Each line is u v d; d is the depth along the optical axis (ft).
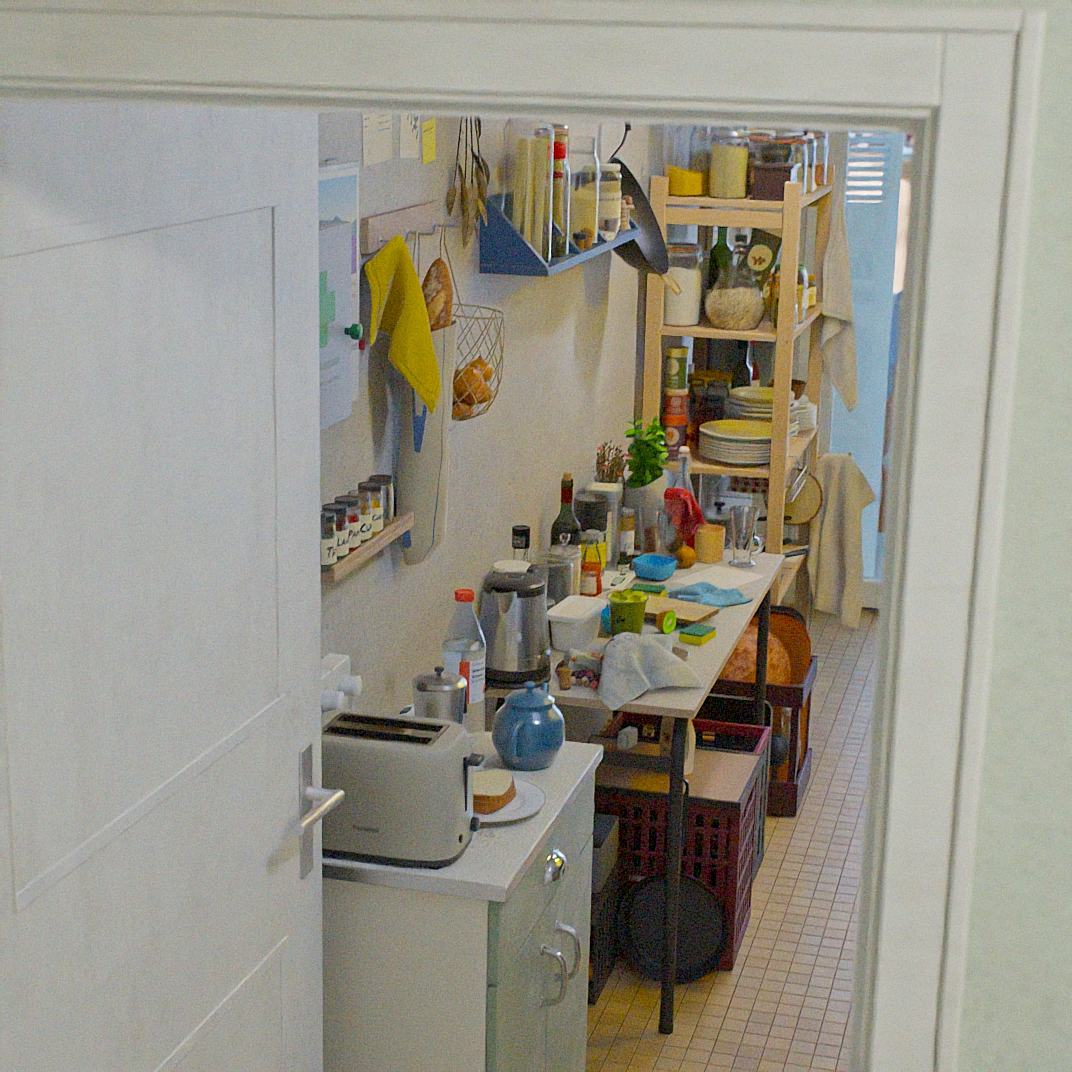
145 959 7.874
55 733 7.024
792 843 17.529
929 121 4.686
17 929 6.902
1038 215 4.675
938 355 4.778
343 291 9.877
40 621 6.852
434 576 13.028
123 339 7.224
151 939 7.908
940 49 4.611
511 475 14.671
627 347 18.205
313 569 9.145
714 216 18.046
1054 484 4.814
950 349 4.767
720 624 15.325
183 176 7.550
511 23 4.857
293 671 9.034
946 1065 5.186
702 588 16.012
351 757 9.939
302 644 9.104
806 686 17.933
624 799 14.989
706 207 20.481
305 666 9.164
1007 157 4.627
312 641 9.216
